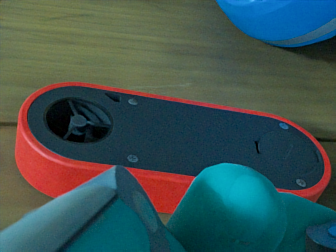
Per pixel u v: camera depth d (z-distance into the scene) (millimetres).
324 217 129
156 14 303
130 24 288
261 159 203
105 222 66
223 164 107
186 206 104
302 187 197
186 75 267
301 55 309
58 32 266
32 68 241
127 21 290
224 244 98
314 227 126
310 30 255
